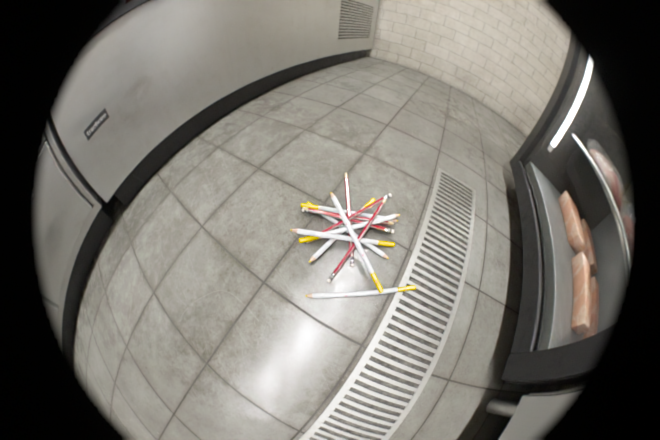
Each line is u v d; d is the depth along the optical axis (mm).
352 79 829
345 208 395
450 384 209
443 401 191
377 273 327
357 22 799
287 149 484
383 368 238
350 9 655
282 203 392
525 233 303
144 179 401
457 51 824
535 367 95
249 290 296
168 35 182
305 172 442
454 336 262
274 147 488
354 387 220
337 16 646
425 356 245
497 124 834
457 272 331
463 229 386
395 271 330
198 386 182
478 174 501
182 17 169
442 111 730
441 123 652
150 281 268
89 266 218
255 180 422
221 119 581
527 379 94
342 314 287
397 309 294
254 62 518
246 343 247
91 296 176
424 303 299
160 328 223
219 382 199
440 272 329
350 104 649
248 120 568
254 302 286
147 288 259
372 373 234
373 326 278
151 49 168
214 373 206
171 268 294
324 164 459
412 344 261
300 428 171
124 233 313
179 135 463
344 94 701
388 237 365
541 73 421
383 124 584
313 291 305
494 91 869
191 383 181
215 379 200
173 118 383
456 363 232
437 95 865
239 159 460
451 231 379
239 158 462
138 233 321
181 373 187
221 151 478
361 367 239
